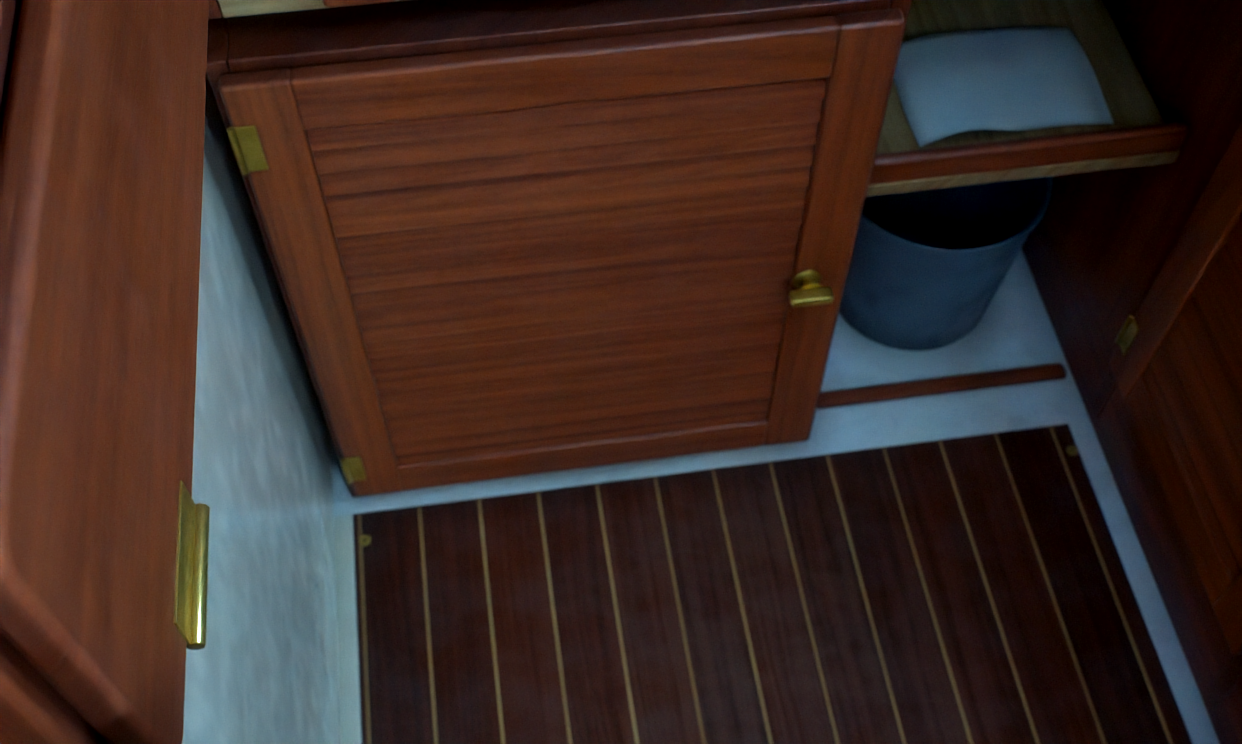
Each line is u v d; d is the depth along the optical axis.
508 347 1.223
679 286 1.181
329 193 1.016
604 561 1.389
